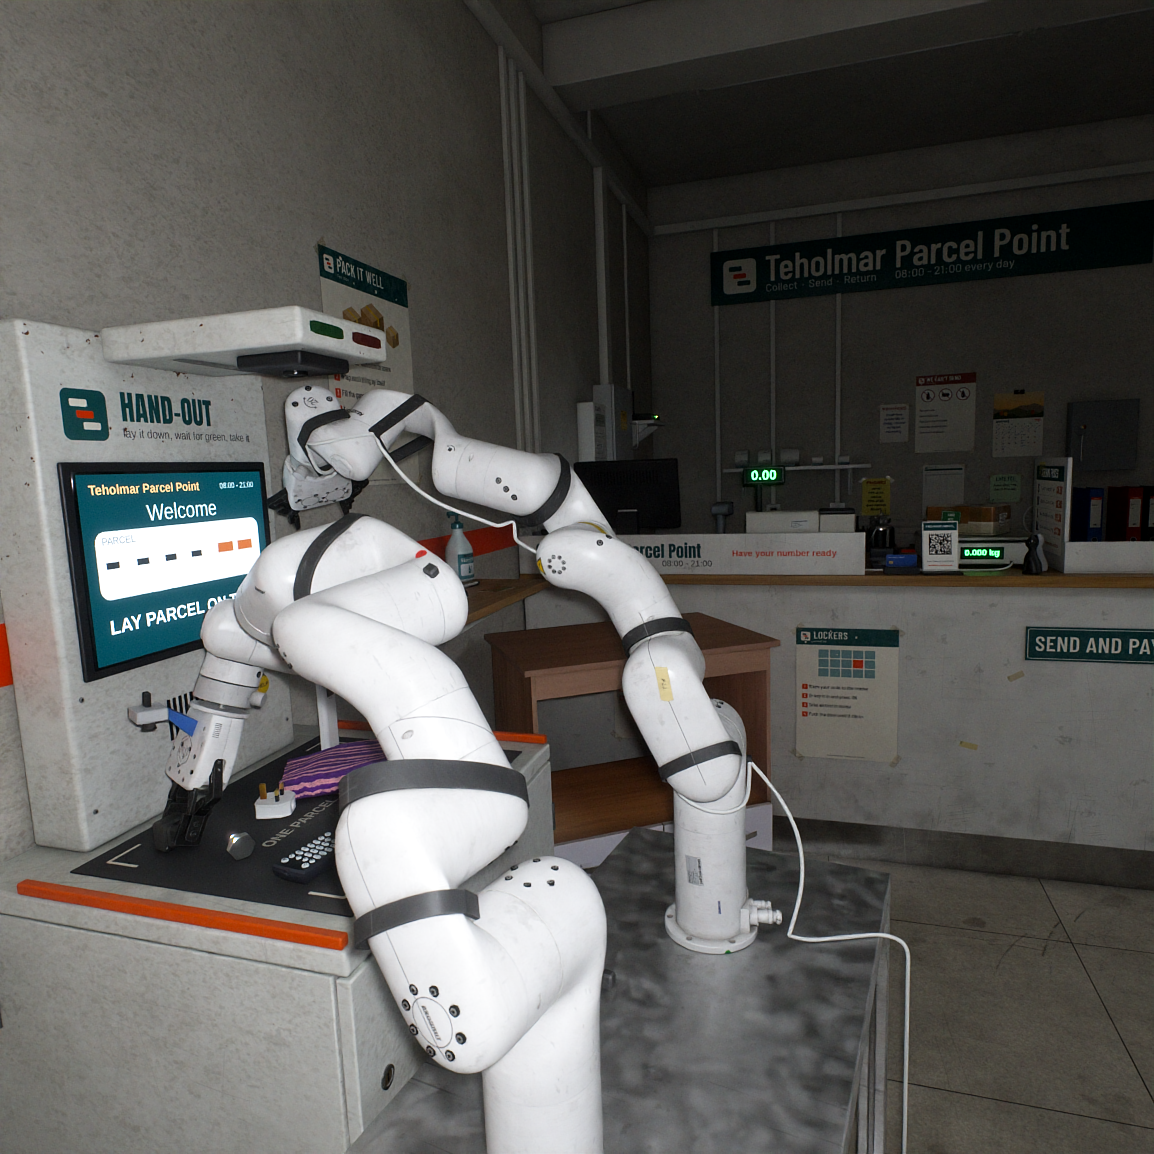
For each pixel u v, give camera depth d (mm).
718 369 4575
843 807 2467
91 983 884
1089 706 2218
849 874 1171
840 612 2388
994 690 2287
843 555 2335
